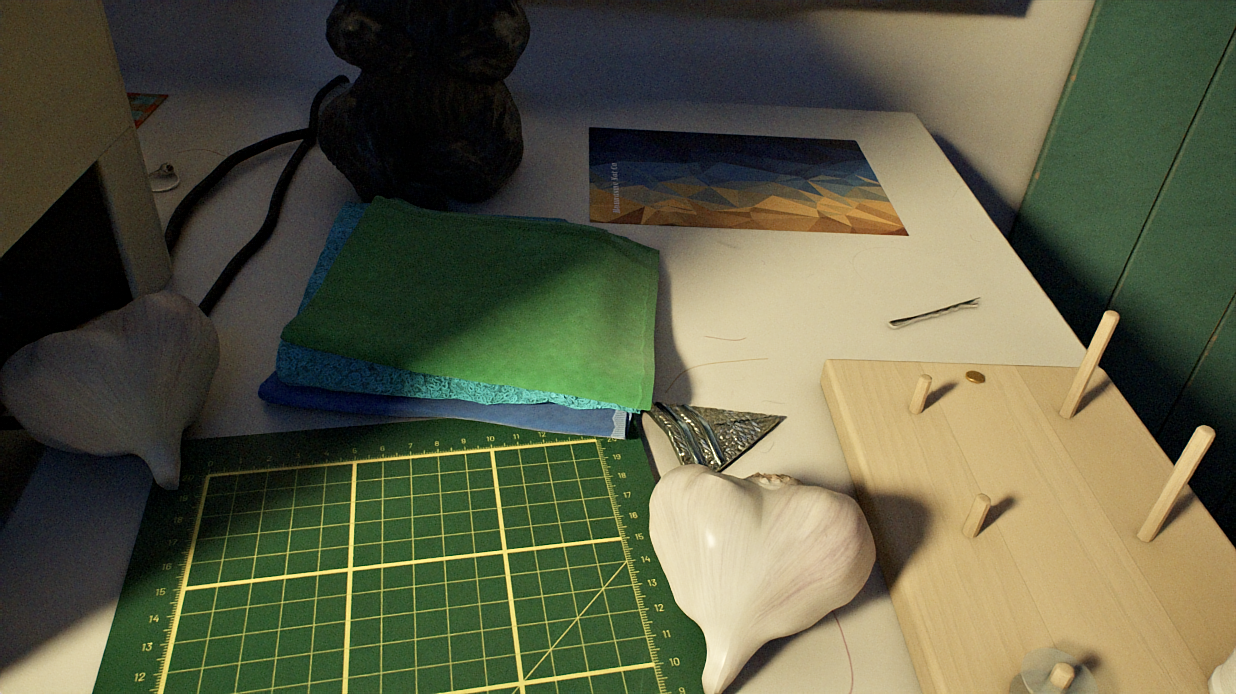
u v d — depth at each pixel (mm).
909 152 607
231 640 277
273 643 277
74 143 344
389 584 297
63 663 270
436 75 473
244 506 319
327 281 392
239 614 284
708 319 435
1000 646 281
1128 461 353
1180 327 851
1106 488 340
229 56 680
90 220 413
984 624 287
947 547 311
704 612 268
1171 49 695
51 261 425
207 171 518
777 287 462
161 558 299
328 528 314
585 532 320
